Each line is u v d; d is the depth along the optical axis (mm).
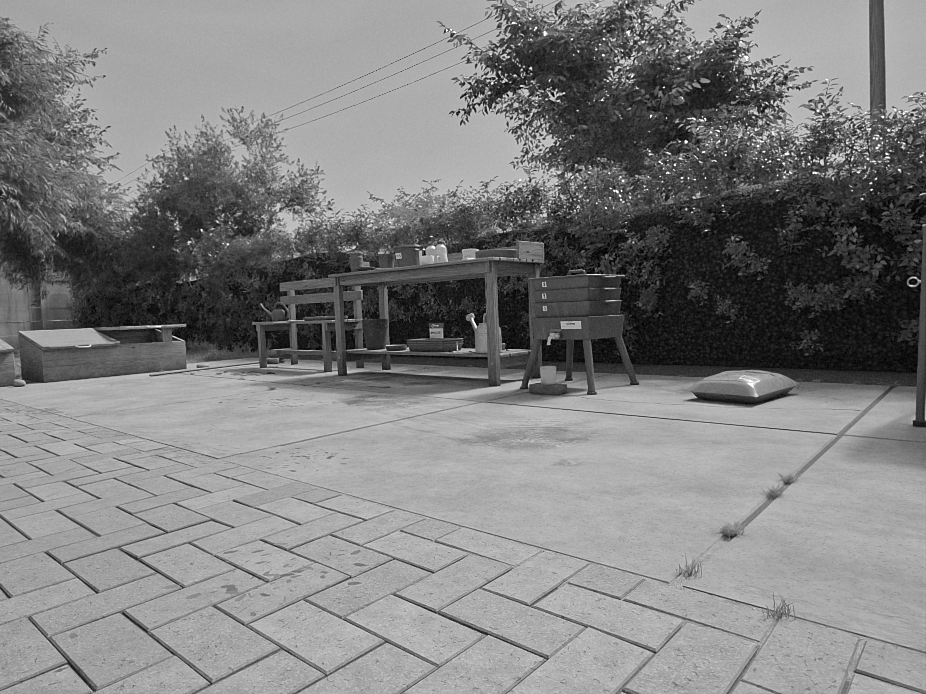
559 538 1307
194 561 1255
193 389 4376
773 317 4280
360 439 2419
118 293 11501
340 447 2287
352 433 2547
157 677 850
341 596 1076
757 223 4322
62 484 1902
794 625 923
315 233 8036
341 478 1854
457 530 1370
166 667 874
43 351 5285
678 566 1146
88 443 2537
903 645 862
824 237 4036
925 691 760
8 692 830
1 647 946
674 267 4707
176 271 10797
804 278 4097
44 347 5260
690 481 1684
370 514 1506
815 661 832
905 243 3729
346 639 931
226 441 2472
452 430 2529
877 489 1556
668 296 4741
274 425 2796
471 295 6037
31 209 10146
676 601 1012
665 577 1103
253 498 1677
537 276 4230
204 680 839
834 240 3997
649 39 12012
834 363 4098
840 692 769
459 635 934
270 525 1454
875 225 3857
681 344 4759
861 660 827
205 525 1479
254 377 5094
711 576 1100
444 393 3664
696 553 1202
